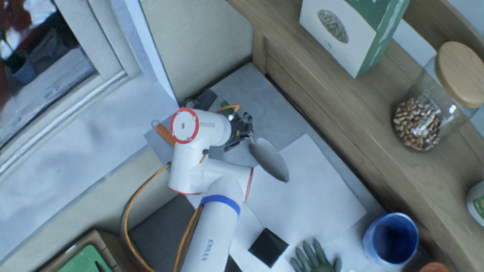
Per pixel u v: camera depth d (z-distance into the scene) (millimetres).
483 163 477
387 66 547
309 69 544
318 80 536
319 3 496
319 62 549
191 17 813
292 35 571
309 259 861
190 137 712
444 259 785
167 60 885
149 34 781
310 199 931
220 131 782
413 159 483
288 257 872
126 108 1124
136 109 1123
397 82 535
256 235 901
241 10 601
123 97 1137
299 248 880
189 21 820
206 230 616
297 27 578
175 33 821
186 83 1036
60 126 1070
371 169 890
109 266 1224
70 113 1084
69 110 1064
